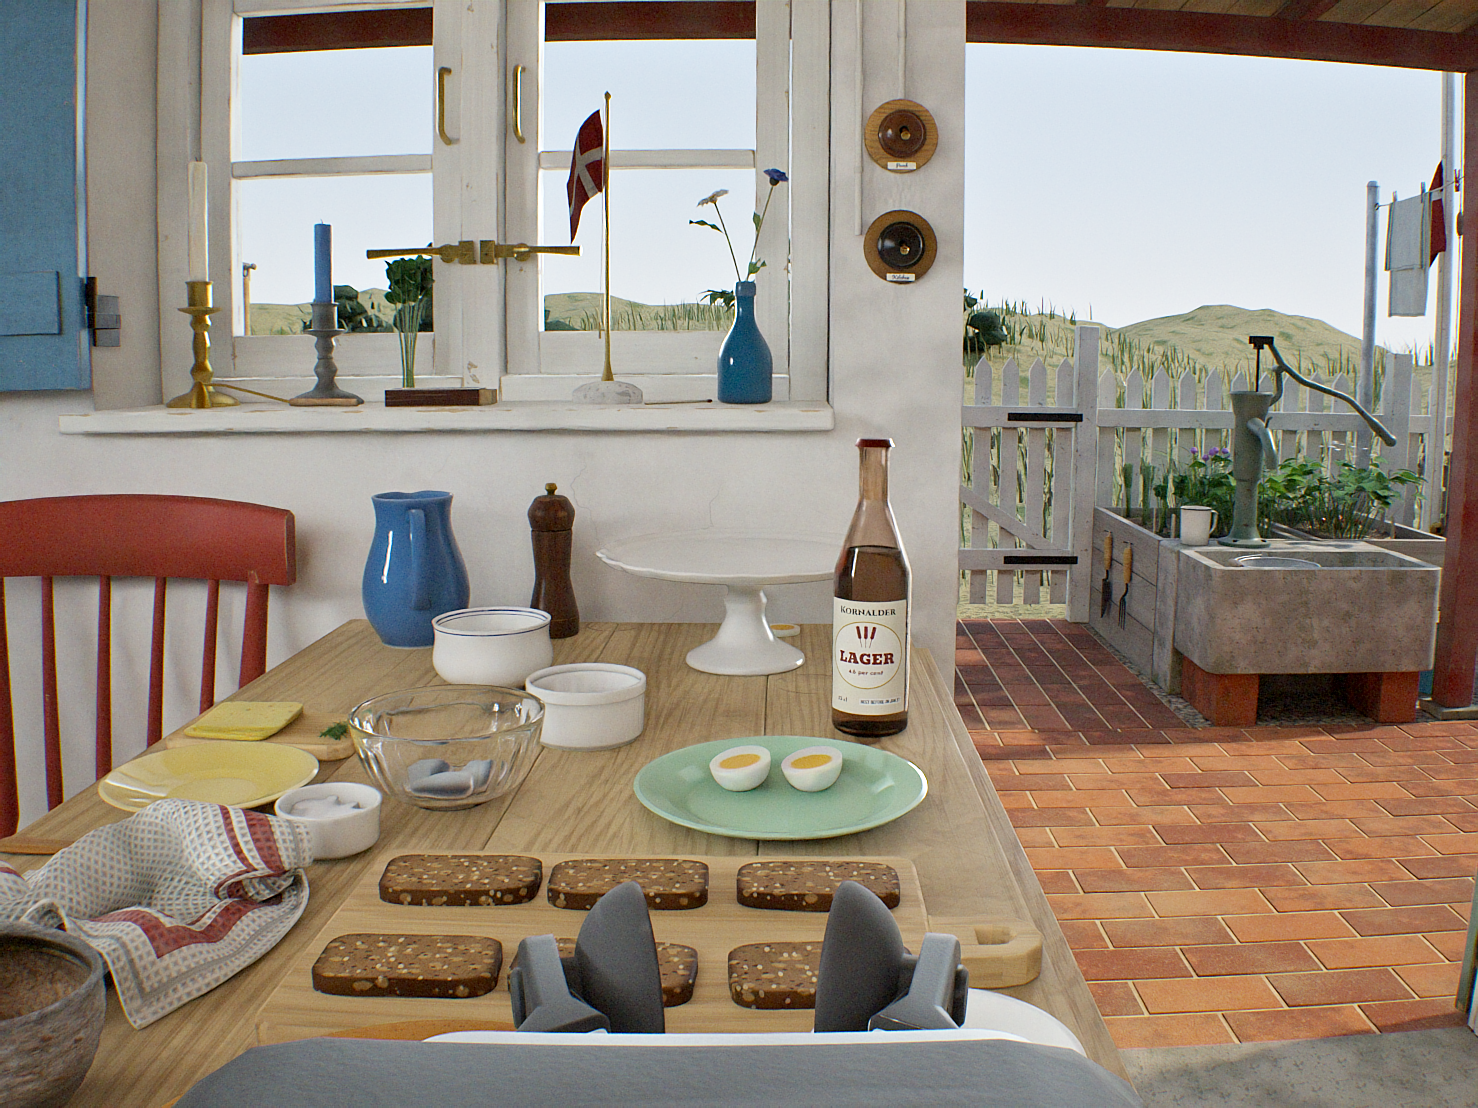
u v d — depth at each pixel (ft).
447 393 4.415
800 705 3.380
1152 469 14.734
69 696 4.555
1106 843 8.459
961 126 4.260
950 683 4.551
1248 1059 5.673
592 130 4.536
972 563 15.405
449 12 4.789
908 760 2.921
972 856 2.350
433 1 4.785
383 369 5.000
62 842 2.247
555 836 2.433
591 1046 0.190
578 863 2.102
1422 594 10.852
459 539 4.471
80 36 4.022
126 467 4.426
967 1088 0.174
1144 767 10.045
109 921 1.760
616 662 3.831
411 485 4.441
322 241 4.542
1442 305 13.950
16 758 4.591
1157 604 12.577
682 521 4.459
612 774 2.807
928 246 4.279
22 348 4.149
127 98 4.519
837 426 4.411
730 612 3.795
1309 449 15.413
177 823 1.984
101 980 1.415
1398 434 14.983
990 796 2.924
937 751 2.988
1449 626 11.191
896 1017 0.648
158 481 4.435
